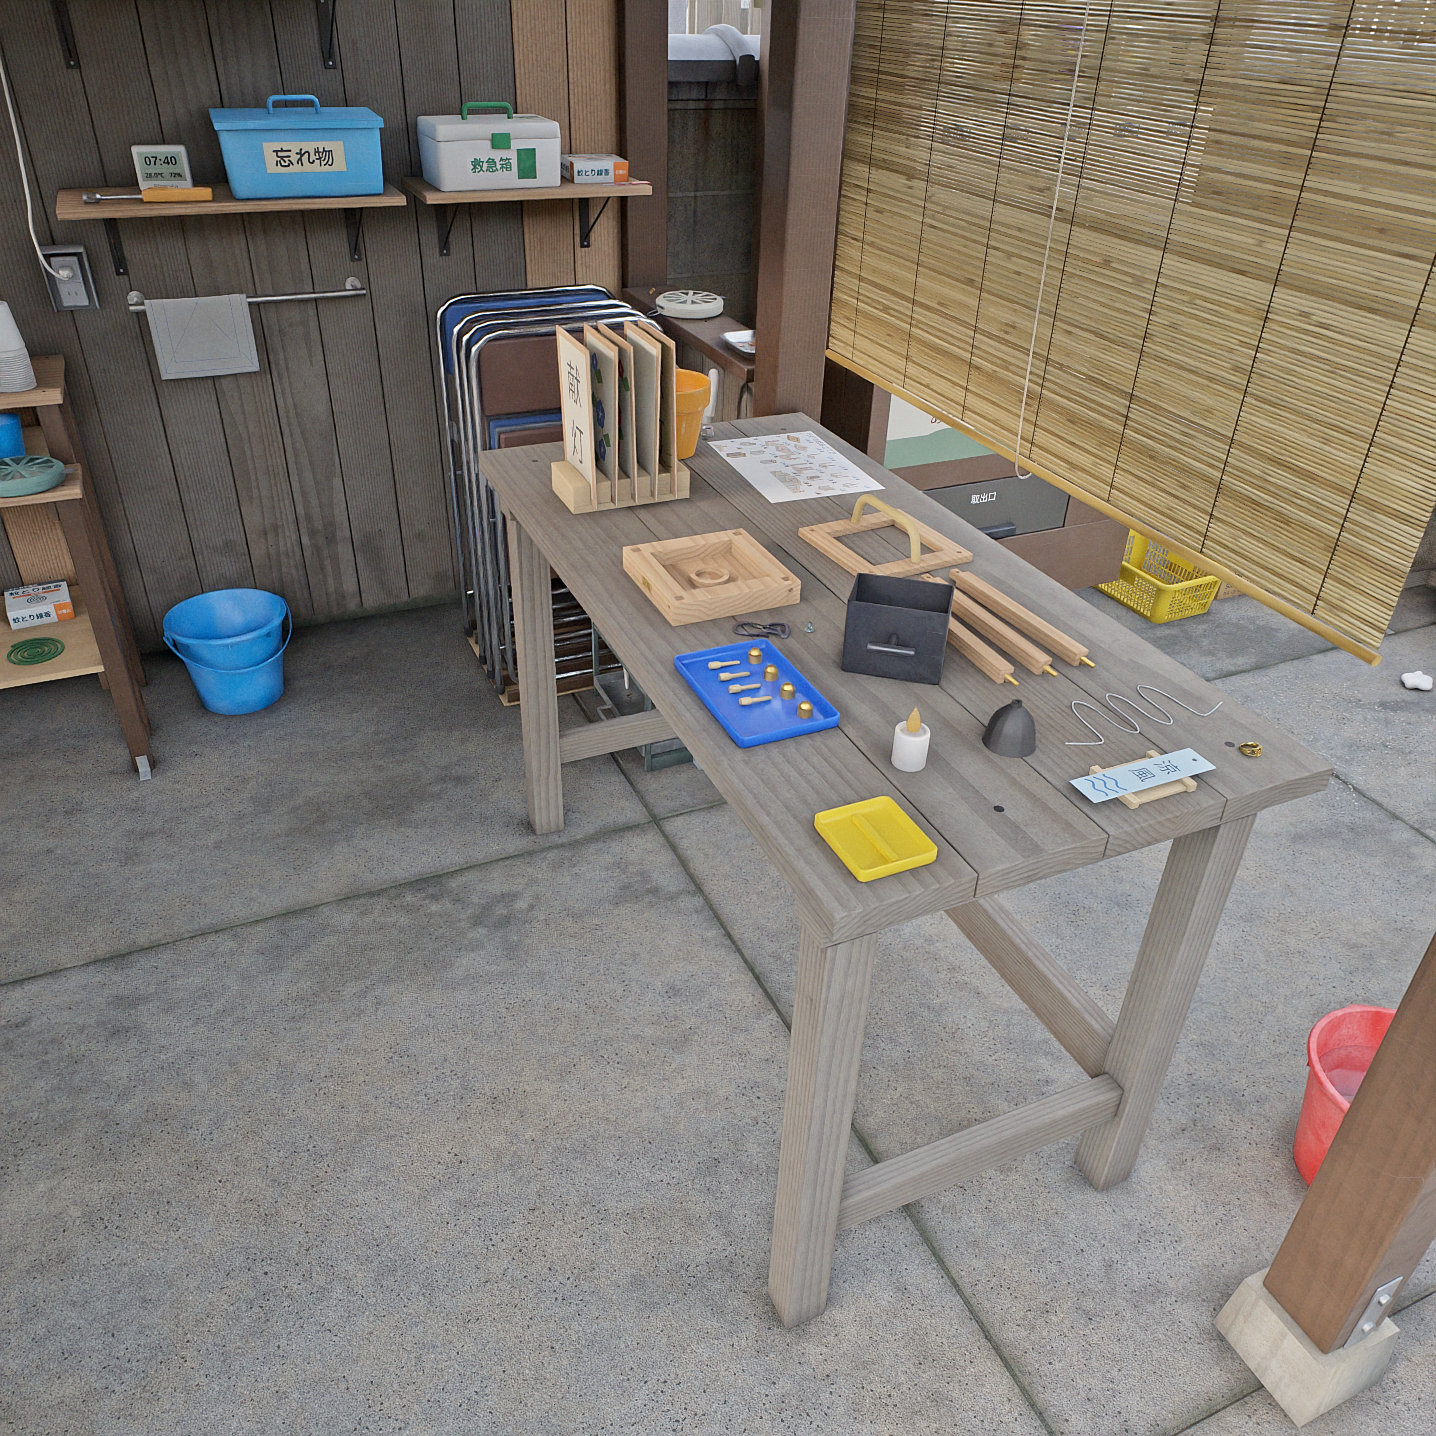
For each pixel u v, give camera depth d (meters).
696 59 2.778
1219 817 1.279
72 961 2.100
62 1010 2.004
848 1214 1.509
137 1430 1.444
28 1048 1.933
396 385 2.804
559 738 2.353
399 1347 1.540
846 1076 1.323
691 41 2.811
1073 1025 1.758
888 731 1.358
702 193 3.019
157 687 2.875
